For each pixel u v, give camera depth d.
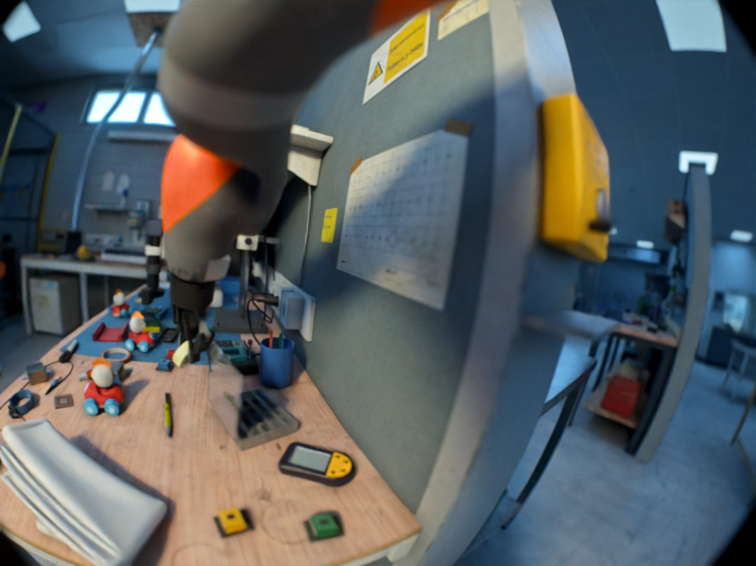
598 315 7.710
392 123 0.382
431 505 0.237
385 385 0.350
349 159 0.519
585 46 1.041
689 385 1.780
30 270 1.261
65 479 0.089
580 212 0.160
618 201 3.653
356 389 0.421
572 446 1.291
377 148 0.419
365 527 0.235
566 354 0.717
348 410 0.441
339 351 0.488
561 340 0.266
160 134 2.014
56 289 1.282
